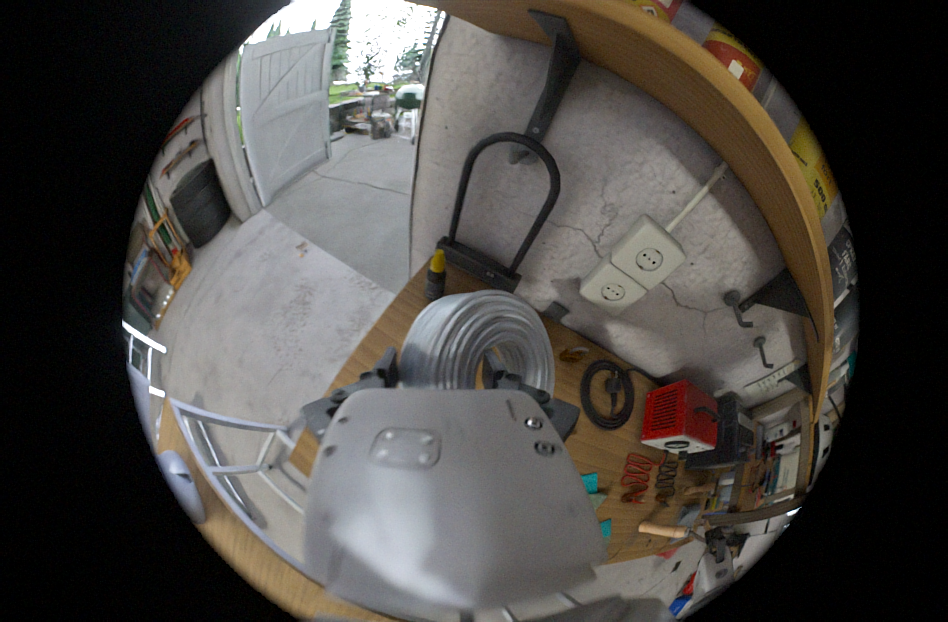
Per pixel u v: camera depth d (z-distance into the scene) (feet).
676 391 1.138
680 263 0.745
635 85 0.381
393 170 6.581
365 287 4.185
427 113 0.780
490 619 1.122
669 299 1.019
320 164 5.953
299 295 3.606
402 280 4.519
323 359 3.241
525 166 0.863
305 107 3.411
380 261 4.593
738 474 0.883
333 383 0.949
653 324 1.203
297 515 1.588
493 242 1.289
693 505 0.923
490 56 0.489
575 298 1.352
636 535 0.808
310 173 5.560
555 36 0.229
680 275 0.887
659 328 1.199
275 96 1.978
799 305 0.307
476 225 1.234
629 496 0.989
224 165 1.942
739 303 0.752
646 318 1.198
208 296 2.504
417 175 1.101
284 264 3.773
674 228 0.746
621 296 1.056
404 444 0.209
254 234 3.775
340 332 3.587
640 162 0.627
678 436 0.922
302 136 4.195
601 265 1.014
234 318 2.736
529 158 0.804
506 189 0.989
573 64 0.415
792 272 0.332
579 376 1.386
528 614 1.259
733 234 0.572
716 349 1.049
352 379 0.996
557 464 0.206
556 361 1.396
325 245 4.362
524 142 0.660
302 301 3.576
